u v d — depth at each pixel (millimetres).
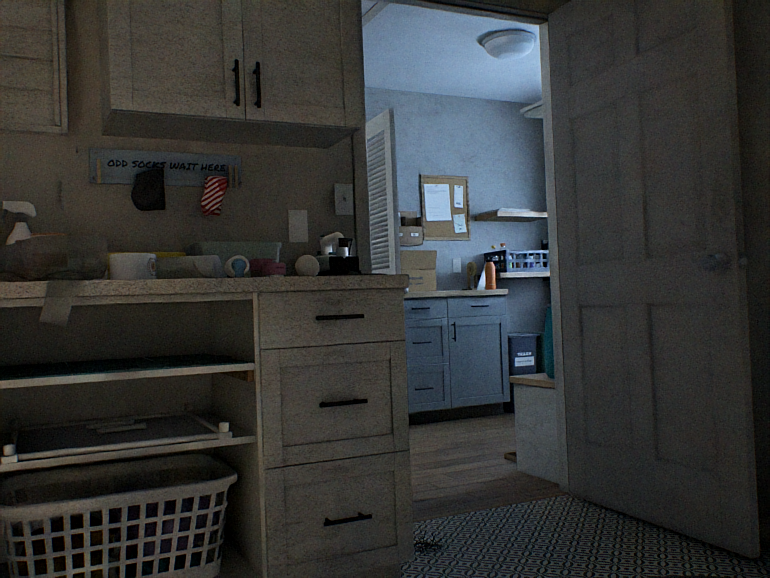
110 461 2298
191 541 1918
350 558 2013
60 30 2249
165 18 2123
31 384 1712
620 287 2743
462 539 2574
